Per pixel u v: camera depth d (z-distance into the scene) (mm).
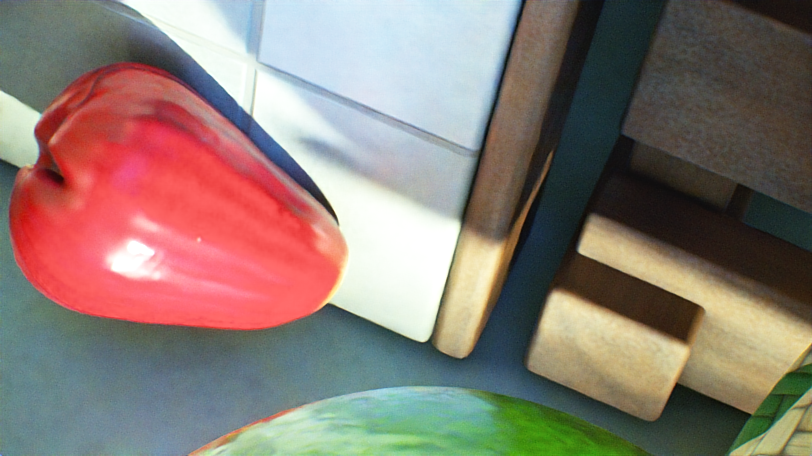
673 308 514
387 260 521
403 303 533
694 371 539
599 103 606
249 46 476
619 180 514
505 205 483
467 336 533
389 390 161
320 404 159
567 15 426
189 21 478
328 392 538
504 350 552
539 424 154
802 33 431
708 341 526
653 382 524
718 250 505
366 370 543
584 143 597
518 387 546
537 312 561
